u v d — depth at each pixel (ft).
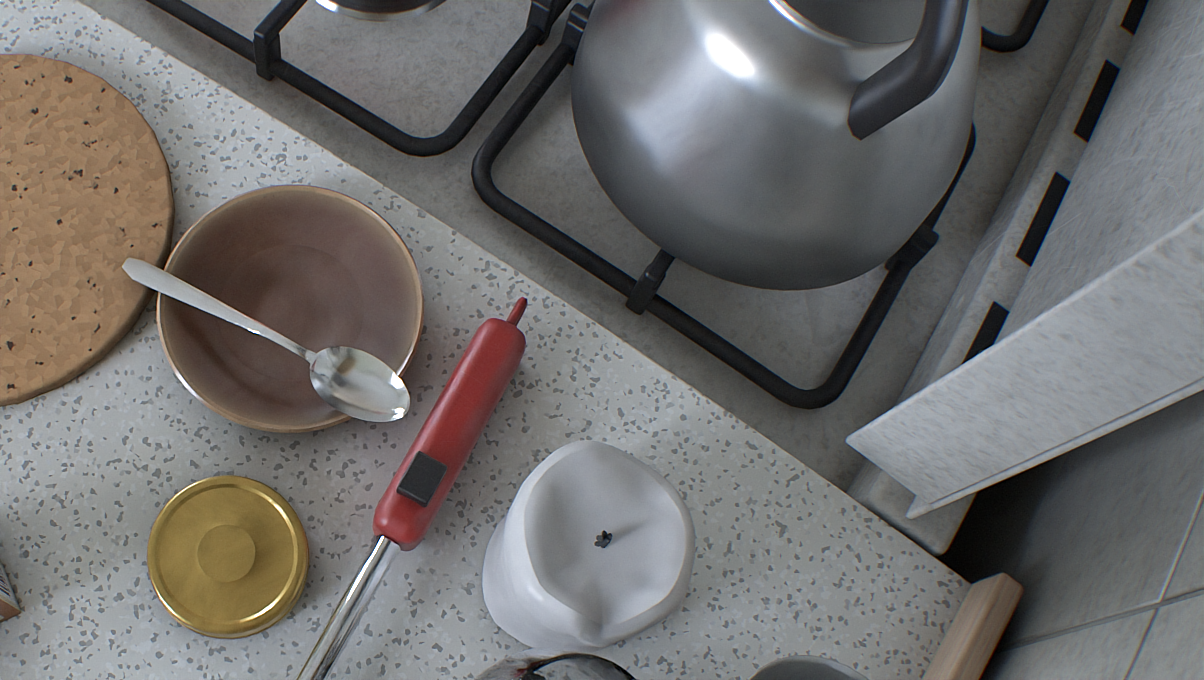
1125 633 1.283
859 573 1.690
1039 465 1.922
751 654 1.663
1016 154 2.046
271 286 1.796
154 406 1.767
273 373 1.753
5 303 1.777
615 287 1.937
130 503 1.731
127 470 1.743
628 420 1.753
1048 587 1.575
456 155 2.047
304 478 1.737
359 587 1.620
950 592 1.680
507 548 1.500
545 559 1.471
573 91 1.881
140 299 1.775
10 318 1.771
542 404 1.760
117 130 1.848
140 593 1.698
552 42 2.105
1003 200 1.982
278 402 1.726
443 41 2.106
